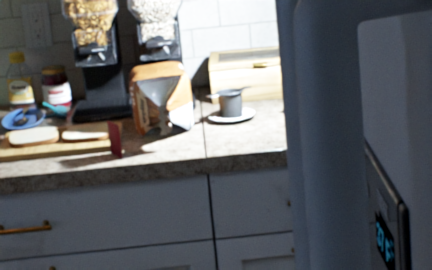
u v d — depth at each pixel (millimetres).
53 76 2842
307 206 471
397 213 625
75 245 2346
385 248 673
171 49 2727
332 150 454
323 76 446
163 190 2323
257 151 2303
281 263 2387
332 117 450
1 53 2856
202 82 2903
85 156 2379
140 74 2498
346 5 438
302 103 456
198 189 2326
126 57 2875
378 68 663
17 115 2750
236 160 2304
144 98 2429
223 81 2693
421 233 579
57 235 2338
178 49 2670
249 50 2822
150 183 2317
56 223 2331
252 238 2360
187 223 2345
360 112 458
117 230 2342
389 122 643
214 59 2743
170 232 2349
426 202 557
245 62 2680
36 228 2294
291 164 551
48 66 2823
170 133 2361
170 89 2500
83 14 2629
